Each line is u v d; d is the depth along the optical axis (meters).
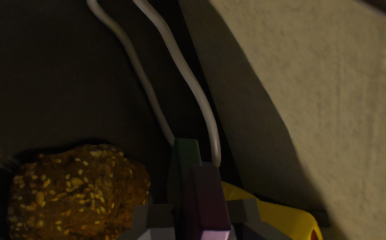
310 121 0.306
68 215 0.310
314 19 0.244
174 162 0.196
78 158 0.326
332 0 0.225
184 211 0.165
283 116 0.329
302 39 0.262
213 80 0.380
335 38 0.240
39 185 0.302
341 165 0.307
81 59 0.315
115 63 0.332
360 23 0.220
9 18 0.274
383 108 0.242
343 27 0.231
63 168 0.316
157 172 0.392
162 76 0.361
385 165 0.269
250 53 0.314
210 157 0.425
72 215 0.312
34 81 0.299
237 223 0.160
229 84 0.363
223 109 0.397
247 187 0.460
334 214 0.354
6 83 0.287
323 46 0.252
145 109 0.362
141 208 0.172
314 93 0.284
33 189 0.300
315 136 0.312
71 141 0.332
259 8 0.276
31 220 0.301
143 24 0.335
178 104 0.381
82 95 0.325
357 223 0.335
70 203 0.311
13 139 0.303
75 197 0.313
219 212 0.145
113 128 0.350
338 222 0.357
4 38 0.277
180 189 0.178
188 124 0.395
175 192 0.188
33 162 0.312
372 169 0.282
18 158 0.310
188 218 0.157
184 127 0.393
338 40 0.239
